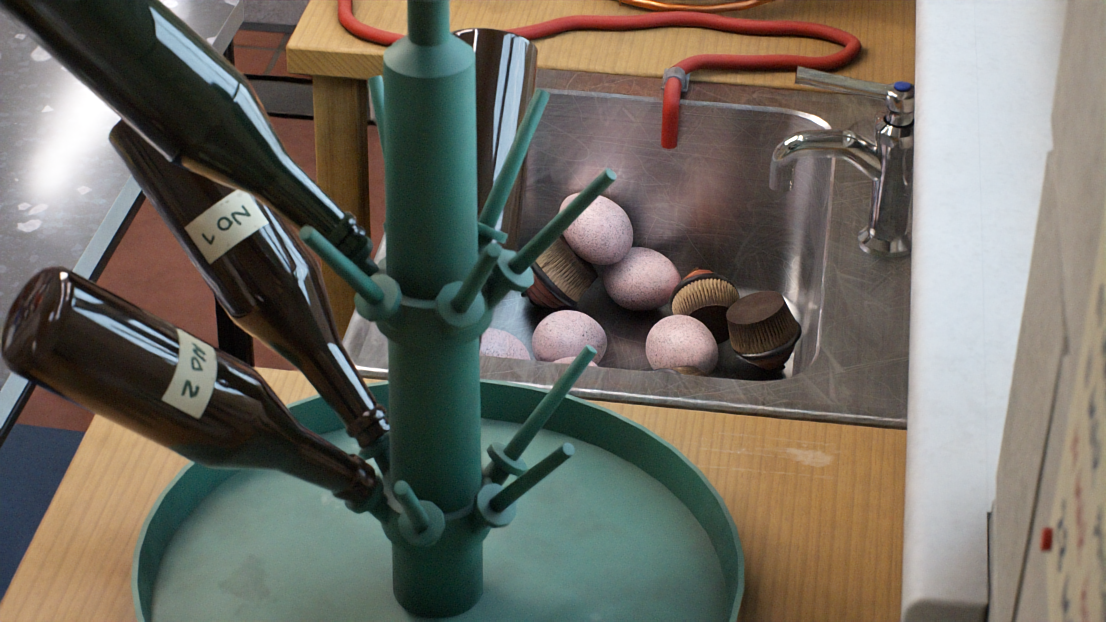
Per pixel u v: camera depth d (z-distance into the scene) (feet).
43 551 5.026
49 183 6.892
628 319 6.959
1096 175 2.994
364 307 4.348
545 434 5.393
